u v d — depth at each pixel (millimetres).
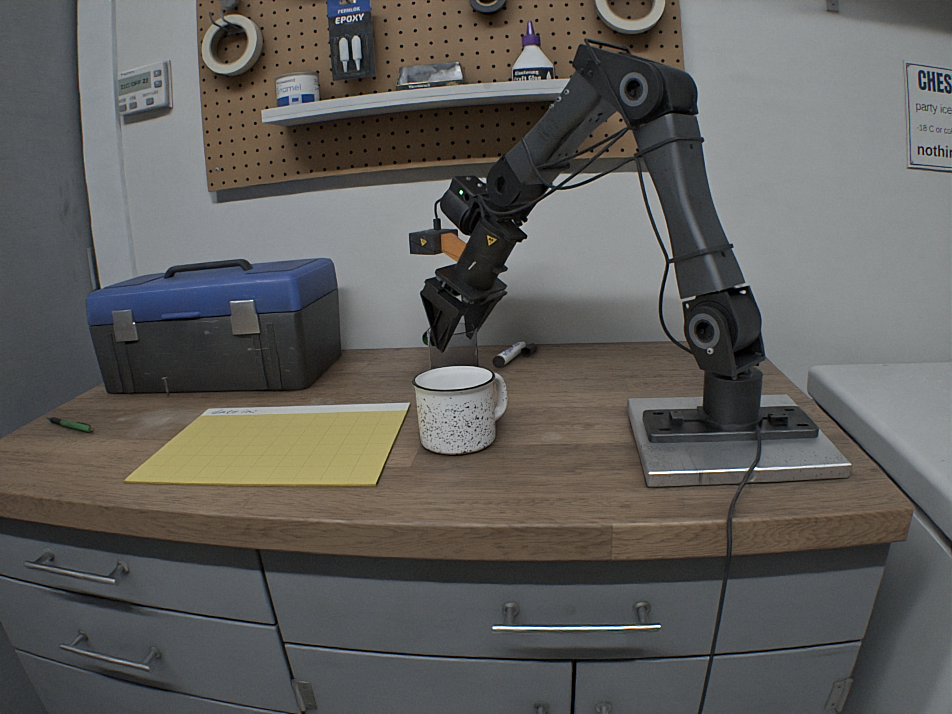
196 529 597
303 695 680
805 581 552
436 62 993
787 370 1093
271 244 1152
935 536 583
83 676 752
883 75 907
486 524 550
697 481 580
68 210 1105
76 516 621
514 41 966
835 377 931
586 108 682
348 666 655
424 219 1103
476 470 654
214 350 942
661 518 533
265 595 640
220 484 645
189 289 917
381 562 604
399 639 632
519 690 634
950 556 543
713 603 572
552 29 952
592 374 937
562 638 605
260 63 1026
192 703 723
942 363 953
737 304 621
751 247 1039
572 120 703
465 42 977
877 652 683
